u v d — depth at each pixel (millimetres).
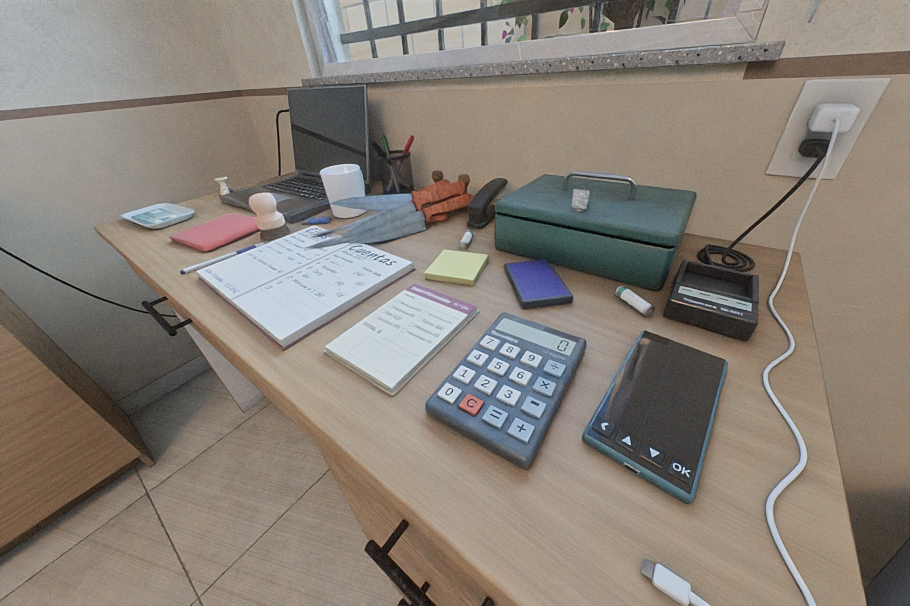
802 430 261
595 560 202
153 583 800
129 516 930
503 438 255
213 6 1064
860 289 471
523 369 311
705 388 287
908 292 444
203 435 1132
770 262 465
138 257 616
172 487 990
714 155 497
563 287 425
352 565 804
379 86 815
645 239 400
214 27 1102
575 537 212
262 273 504
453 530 220
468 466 254
